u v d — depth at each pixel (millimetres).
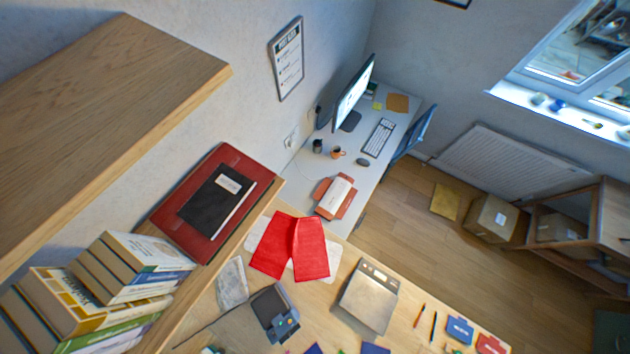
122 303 416
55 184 228
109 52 319
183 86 288
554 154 1466
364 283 973
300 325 896
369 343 909
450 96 1584
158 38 332
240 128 811
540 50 1239
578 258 1605
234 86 675
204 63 307
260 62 723
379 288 964
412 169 2263
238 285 1004
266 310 864
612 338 1545
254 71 720
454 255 1899
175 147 599
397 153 1832
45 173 234
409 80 1664
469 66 1360
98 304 378
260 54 704
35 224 210
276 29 709
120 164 246
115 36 335
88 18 335
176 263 495
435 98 1663
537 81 1351
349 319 955
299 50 869
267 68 770
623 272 1489
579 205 1709
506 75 1417
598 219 1295
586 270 1610
